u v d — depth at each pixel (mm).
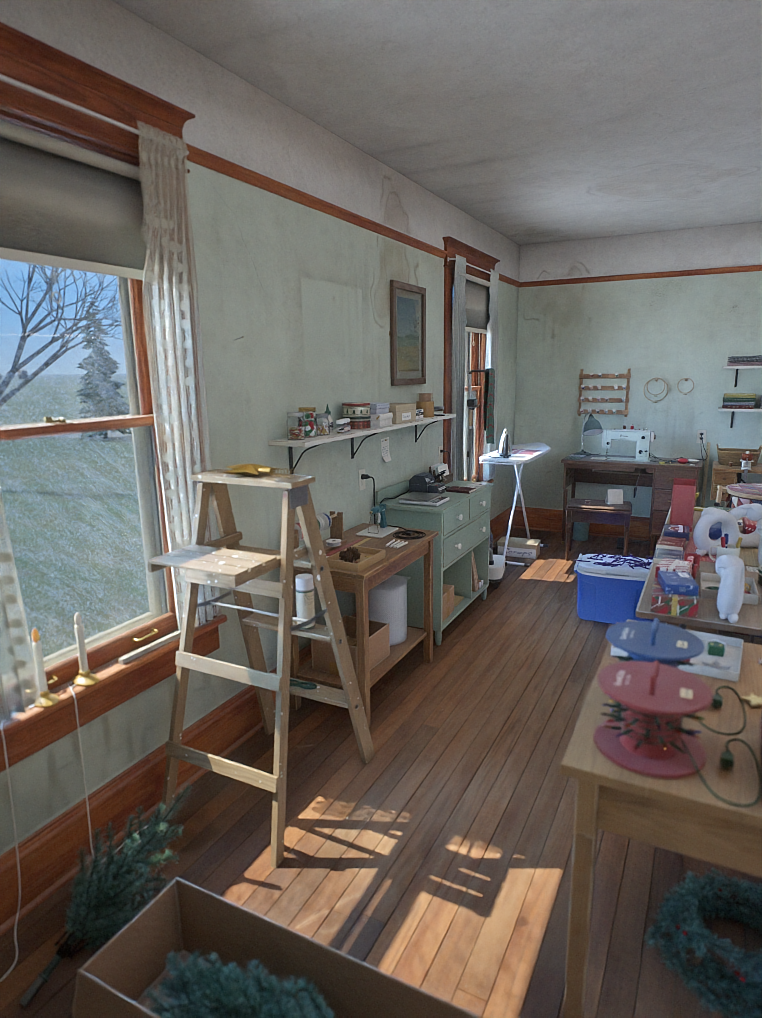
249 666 2764
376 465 3658
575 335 5719
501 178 3731
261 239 2590
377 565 2742
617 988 1622
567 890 1928
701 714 1542
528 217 4713
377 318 3518
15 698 1850
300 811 2288
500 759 2576
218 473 2193
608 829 1381
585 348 5703
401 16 2001
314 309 2969
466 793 2373
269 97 2558
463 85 2495
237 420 2555
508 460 4764
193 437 2318
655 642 1591
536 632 3803
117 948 1529
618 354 5589
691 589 2103
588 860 1409
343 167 3083
